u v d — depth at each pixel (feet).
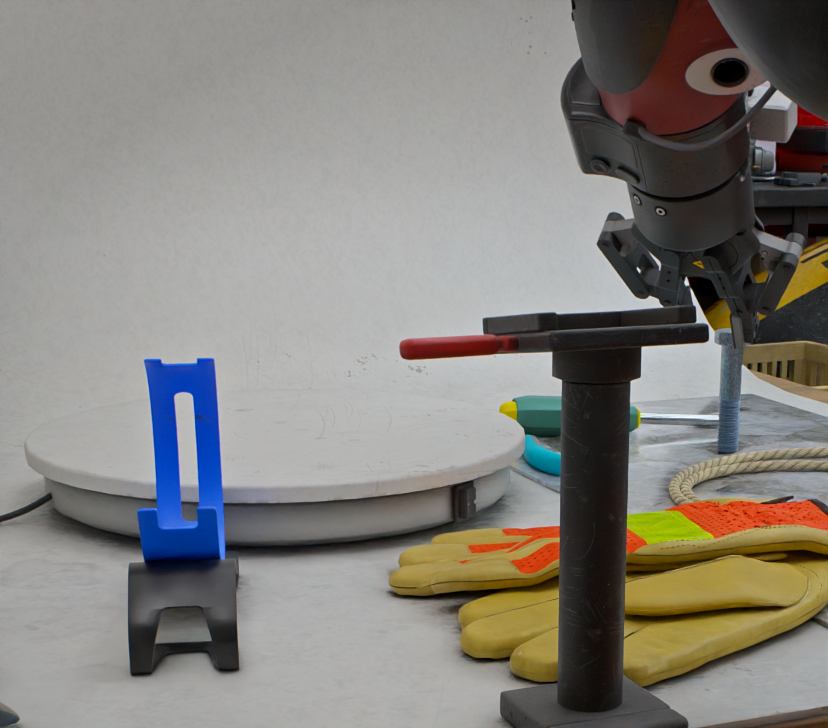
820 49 1.475
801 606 2.729
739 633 2.606
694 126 3.036
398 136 5.052
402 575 2.894
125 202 4.726
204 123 4.805
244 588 2.942
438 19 5.013
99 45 4.635
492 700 2.419
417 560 3.002
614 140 3.141
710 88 2.928
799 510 3.147
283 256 4.876
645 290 3.630
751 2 1.499
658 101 2.968
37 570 3.036
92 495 3.218
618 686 2.276
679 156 3.096
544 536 2.910
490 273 5.106
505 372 4.847
